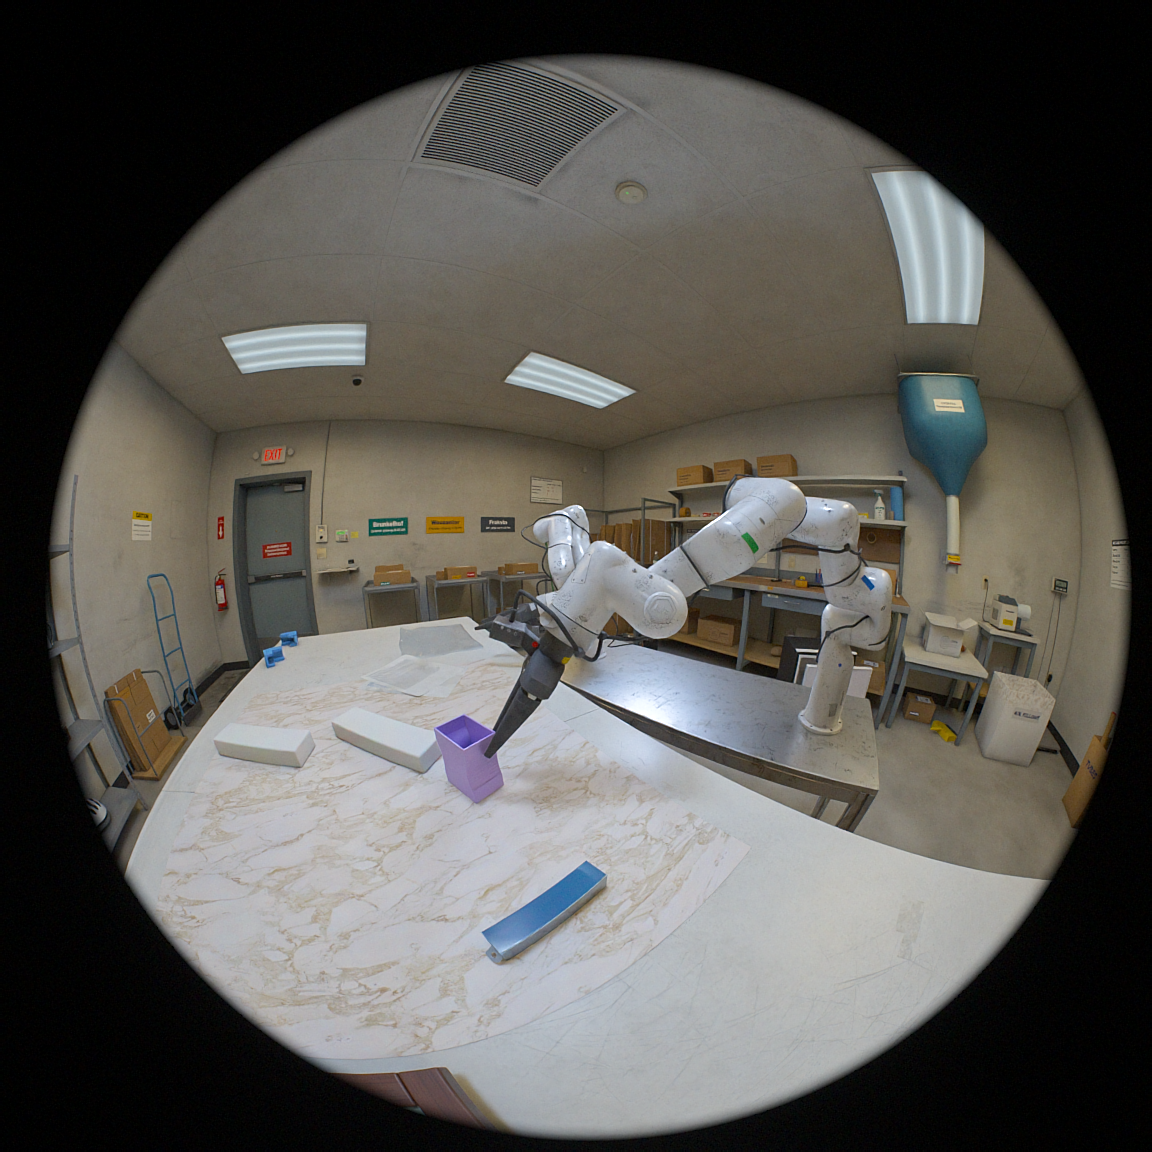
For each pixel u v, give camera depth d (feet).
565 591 1.223
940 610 4.556
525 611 2.872
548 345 5.876
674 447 11.593
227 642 5.727
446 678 2.650
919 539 4.959
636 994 0.352
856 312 2.577
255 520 6.589
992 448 2.280
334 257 1.511
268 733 1.116
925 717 4.012
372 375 5.639
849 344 3.613
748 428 8.854
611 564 1.174
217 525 5.063
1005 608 2.353
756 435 8.678
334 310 2.750
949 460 3.036
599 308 4.485
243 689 1.640
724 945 0.482
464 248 2.444
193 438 2.886
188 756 0.592
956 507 3.318
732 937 0.506
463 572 9.298
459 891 0.718
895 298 1.622
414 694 2.258
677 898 0.724
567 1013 0.286
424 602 10.879
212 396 2.573
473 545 11.825
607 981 0.409
